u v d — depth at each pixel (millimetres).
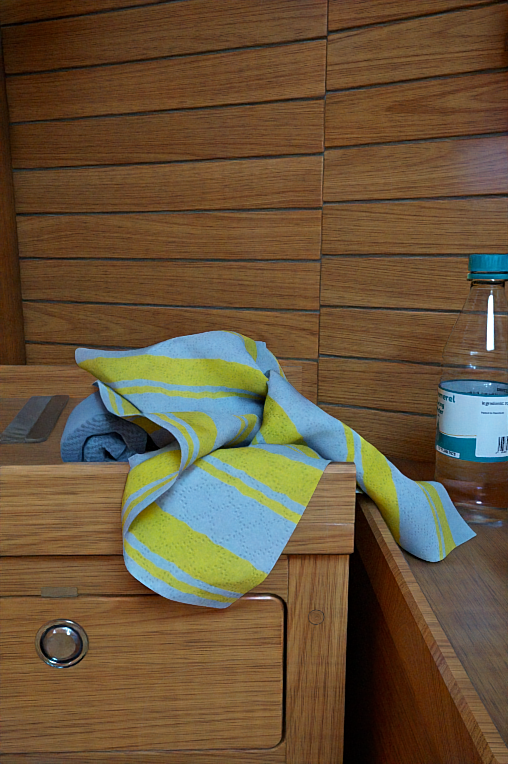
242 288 744
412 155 641
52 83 789
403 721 346
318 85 672
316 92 674
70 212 813
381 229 667
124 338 816
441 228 640
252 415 436
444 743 277
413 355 674
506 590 421
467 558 465
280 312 732
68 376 702
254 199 719
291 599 399
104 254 805
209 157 730
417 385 677
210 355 469
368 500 466
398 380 686
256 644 405
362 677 461
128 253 792
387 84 646
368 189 666
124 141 767
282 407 437
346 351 708
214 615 401
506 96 595
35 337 869
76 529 375
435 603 404
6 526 375
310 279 712
